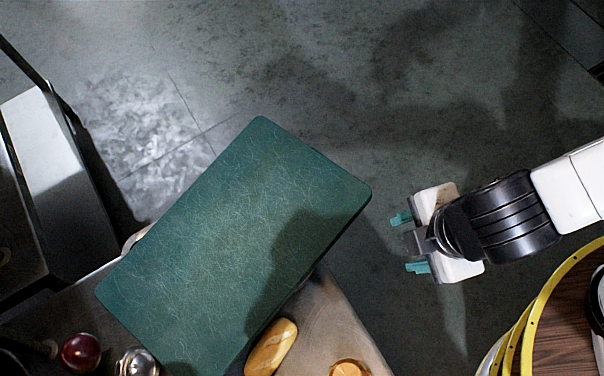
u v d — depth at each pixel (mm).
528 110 2157
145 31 2678
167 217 1103
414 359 1848
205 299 1018
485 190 518
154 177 2322
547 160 2059
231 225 1072
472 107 2204
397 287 1958
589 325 965
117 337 1144
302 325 1090
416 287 1946
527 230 508
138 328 1017
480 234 536
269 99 2388
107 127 2474
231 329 987
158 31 2664
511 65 2254
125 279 1062
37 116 2279
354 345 1057
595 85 2153
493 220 518
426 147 2166
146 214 2254
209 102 2436
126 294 1049
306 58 2446
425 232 659
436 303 1912
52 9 2854
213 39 2583
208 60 2536
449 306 1900
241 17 2611
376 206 2098
